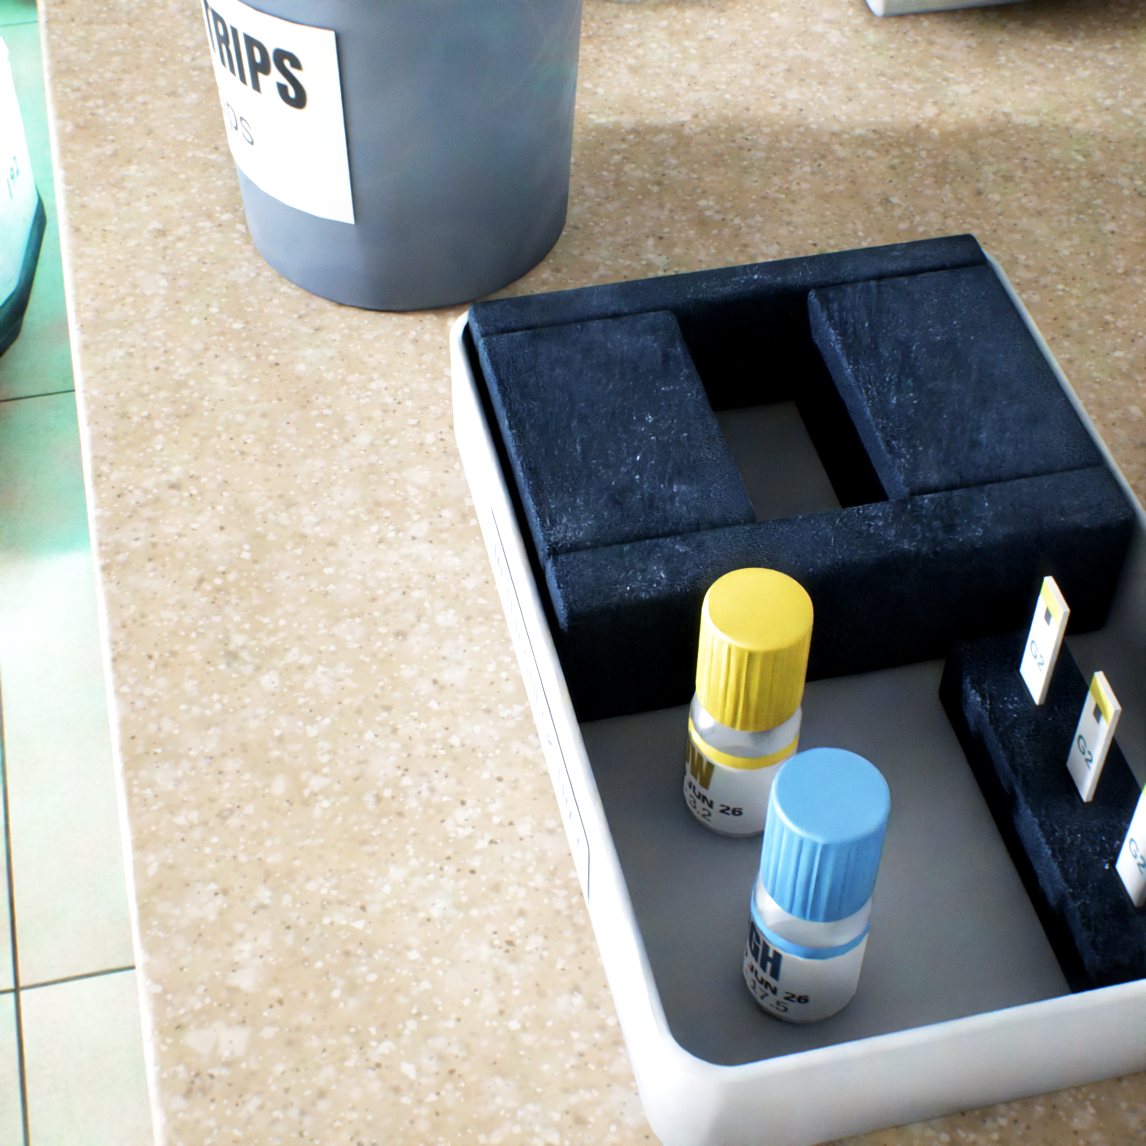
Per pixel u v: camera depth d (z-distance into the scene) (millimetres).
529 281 525
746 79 588
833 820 336
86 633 1622
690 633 409
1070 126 575
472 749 423
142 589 451
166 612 447
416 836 408
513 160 491
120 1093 1353
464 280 510
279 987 384
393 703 431
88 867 1473
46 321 1874
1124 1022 353
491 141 481
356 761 420
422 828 410
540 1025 380
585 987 386
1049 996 383
